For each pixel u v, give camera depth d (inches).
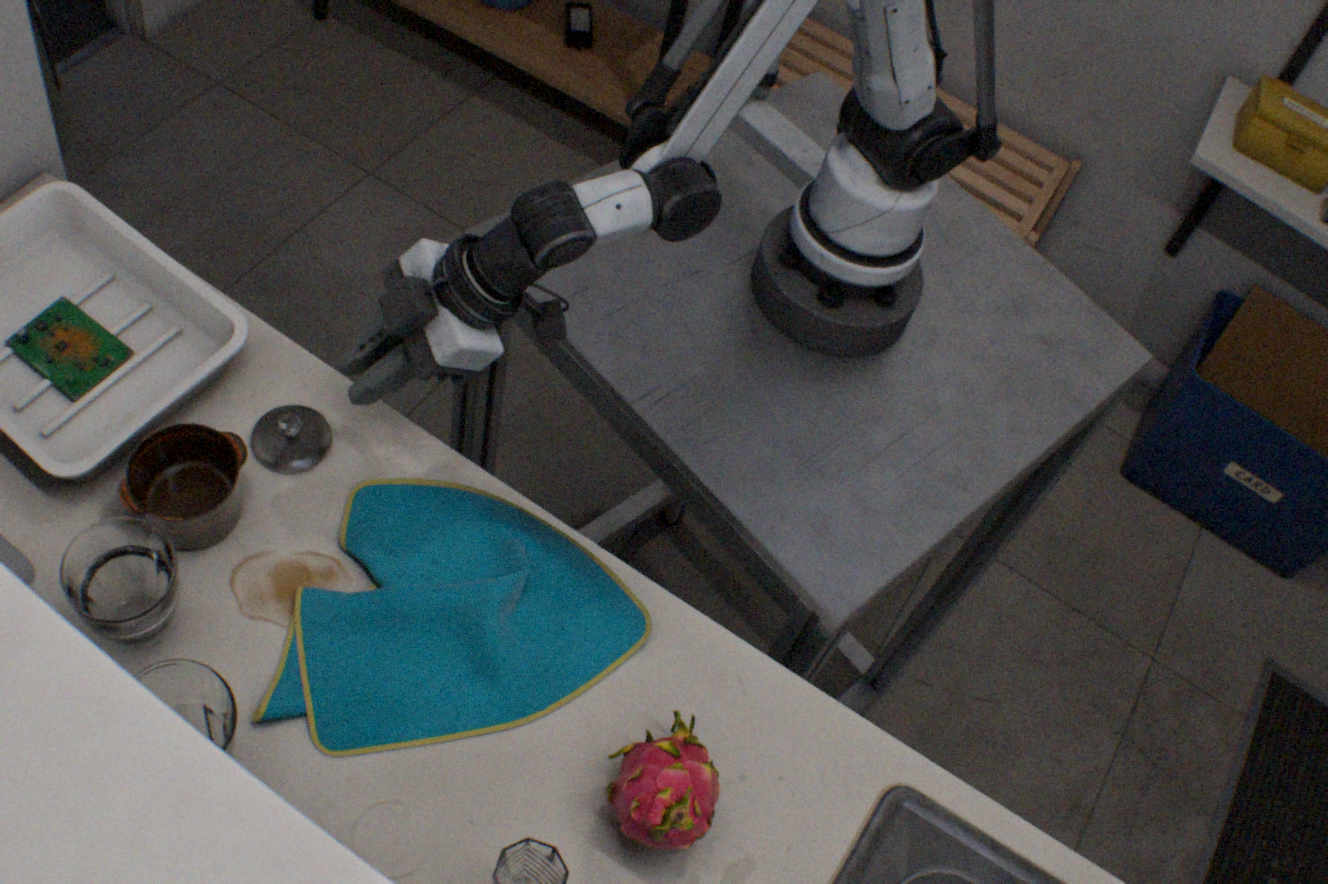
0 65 38.61
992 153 37.47
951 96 90.12
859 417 41.73
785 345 42.97
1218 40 75.71
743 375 41.83
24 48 39.19
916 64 33.78
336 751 33.33
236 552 36.27
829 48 91.56
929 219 48.34
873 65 33.84
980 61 33.18
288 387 40.03
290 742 33.26
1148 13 77.38
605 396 41.44
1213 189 82.93
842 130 38.98
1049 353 45.30
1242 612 86.47
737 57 31.94
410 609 35.31
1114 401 47.25
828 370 42.68
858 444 41.05
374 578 36.20
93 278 40.96
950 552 84.75
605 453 84.14
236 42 102.00
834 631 37.54
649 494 76.30
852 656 72.34
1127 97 82.59
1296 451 79.78
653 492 76.44
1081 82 83.92
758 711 36.51
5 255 40.32
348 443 39.23
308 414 39.23
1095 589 85.19
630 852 33.32
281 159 94.66
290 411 39.17
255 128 96.20
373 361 37.07
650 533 81.18
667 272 43.94
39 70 40.47
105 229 40.74
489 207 95.53
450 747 34.11
